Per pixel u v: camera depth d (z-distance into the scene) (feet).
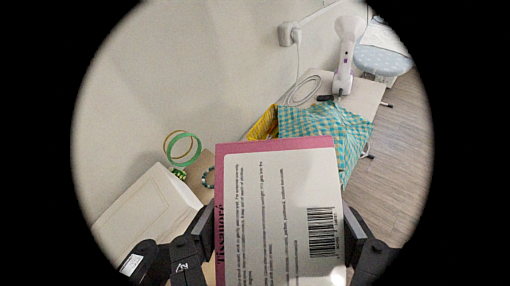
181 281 0.167
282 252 0.278
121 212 0.933
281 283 0.266
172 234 0.864
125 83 0.943
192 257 0.218
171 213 0.853
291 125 1.647
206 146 1.704
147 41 0.933
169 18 0.963
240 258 0.287
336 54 3.495
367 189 3.878
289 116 1.754
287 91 2.436
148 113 1.137
